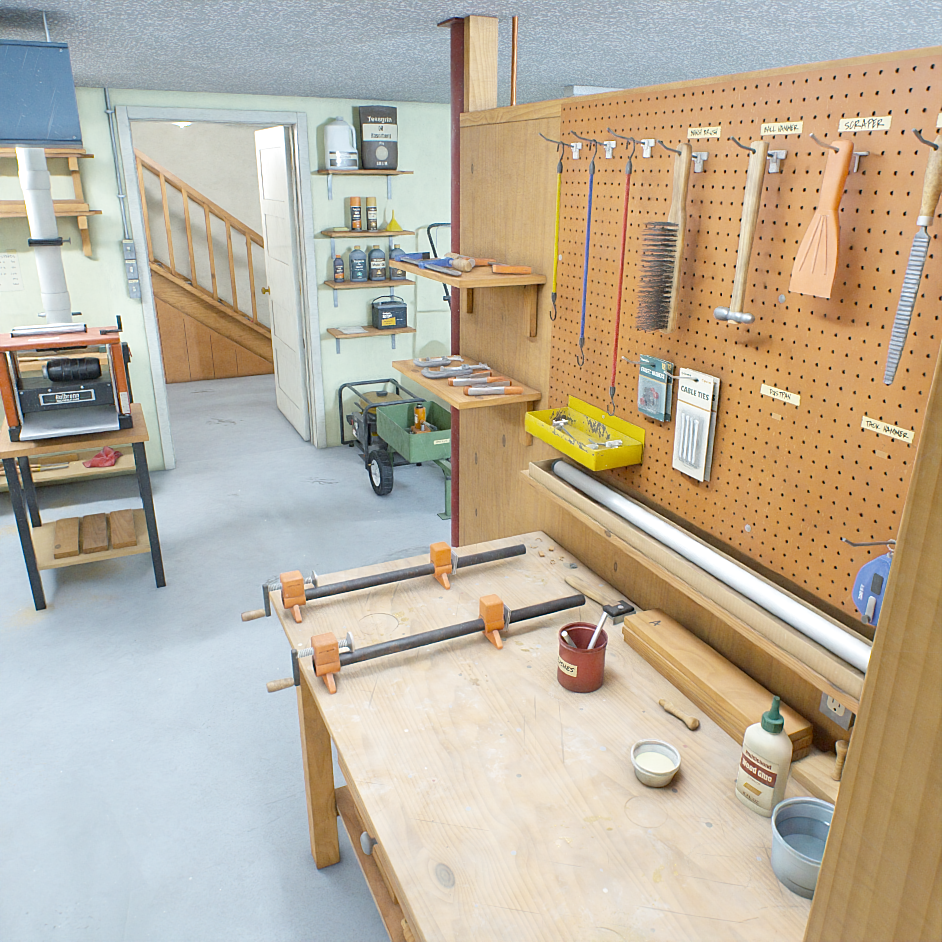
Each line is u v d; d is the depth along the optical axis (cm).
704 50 264.5
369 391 522.8
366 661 155.4
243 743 251.3
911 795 24.5
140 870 204.7
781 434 128.5
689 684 144.5
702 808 120.0
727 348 136.9
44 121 212.9
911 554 23.3
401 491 452.1
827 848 28.1
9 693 273.4
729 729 135.4
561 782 125.0
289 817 222.6
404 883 106.7
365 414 463.8
